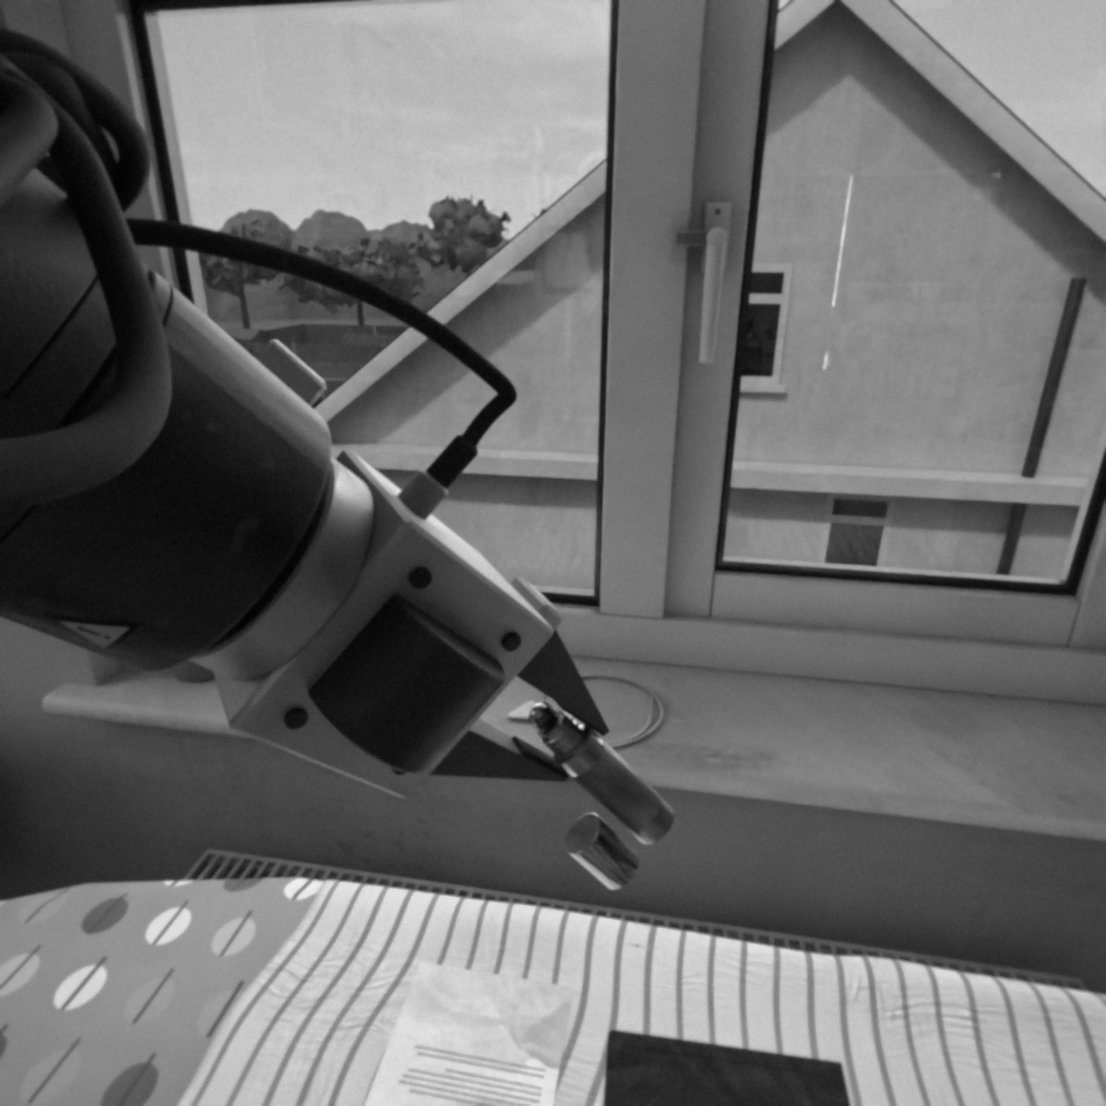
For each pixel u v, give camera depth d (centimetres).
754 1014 56.6
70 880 104.2
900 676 89.5
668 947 62.1
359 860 92.8
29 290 12.8
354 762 21.7
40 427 13.1
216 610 16.4
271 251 16.5
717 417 83.8
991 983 59.0
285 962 60.5
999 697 88.1
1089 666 85.0
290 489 16.8
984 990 58.3
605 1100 50.8
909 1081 52.1
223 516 15.7
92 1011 56.8
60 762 95.7
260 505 16.2
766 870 82.1
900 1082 52.1
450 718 20.0
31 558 14.1
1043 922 78.2
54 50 11.5
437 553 19.9
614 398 83.2
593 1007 57.1
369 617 19.7
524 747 29.2
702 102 72.8
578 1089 51.5
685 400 83.7
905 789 72.9
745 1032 55.3
